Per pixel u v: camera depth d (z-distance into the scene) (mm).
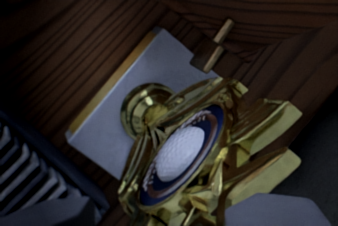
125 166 344
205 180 268
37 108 382
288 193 437
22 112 379
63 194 349
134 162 337
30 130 362
